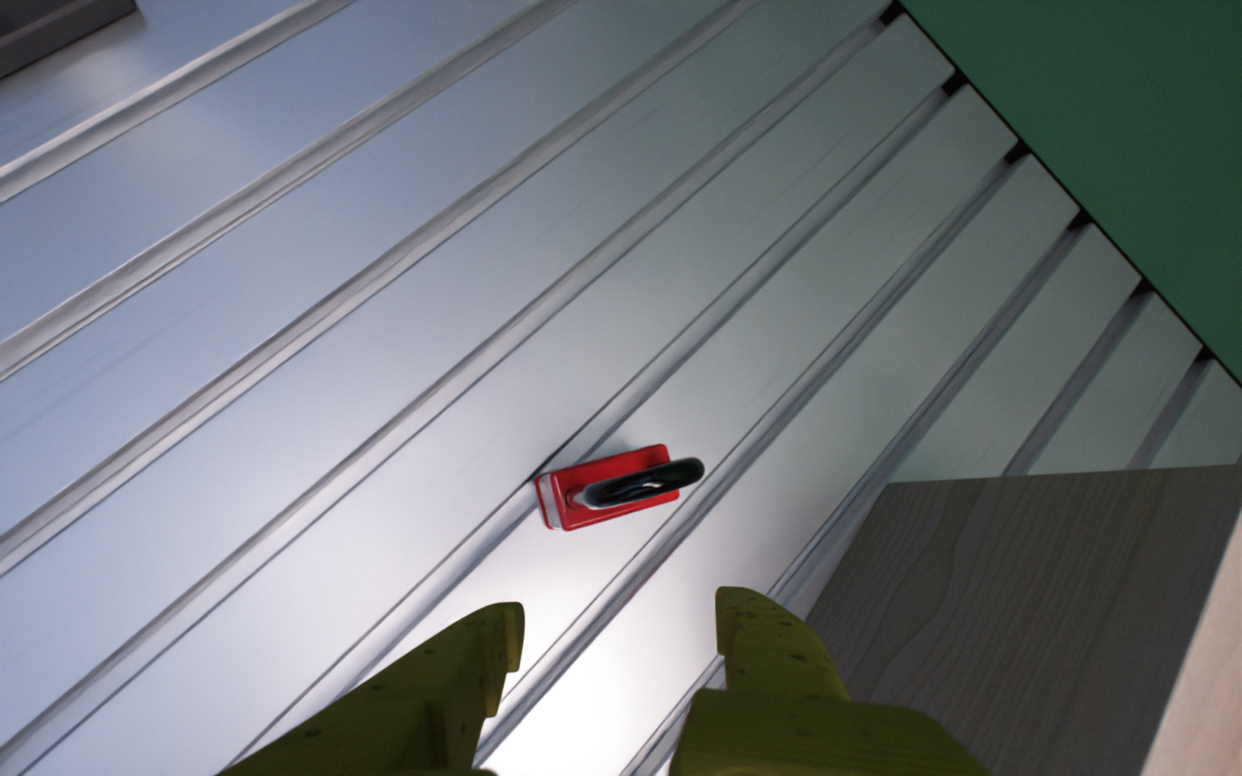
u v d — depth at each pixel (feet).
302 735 0.202
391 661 0.659
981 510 0.651
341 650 0.650
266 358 0.715
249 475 0.659
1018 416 0.919
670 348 0.847
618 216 0.821
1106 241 1.029
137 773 0.590
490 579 0.698
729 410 0.808
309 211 0.725
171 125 0.706
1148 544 0.471
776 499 0.801
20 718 0.576
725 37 0.918
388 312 0.726
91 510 0.620
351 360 0.706
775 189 0.889
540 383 0.754
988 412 0.907
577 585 0.720
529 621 0.700
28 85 0.678
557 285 0.793
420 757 0.211
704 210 0.854
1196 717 0.390
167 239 0.684
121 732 0.593
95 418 0.635
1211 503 0.453
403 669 0.249
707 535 0.769
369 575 0.669
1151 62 0.835
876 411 0.861
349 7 0.784
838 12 0.980
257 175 0.719
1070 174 1.007
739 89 0.906
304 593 0.651
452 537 0.697
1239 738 0.395
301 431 0.680
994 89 1.001
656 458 0.606
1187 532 0.453
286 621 0.643
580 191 0.814
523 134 0.810
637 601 0.733
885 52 0.989
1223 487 0.454
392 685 0.235
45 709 0.582
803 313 0.862
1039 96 0.961
